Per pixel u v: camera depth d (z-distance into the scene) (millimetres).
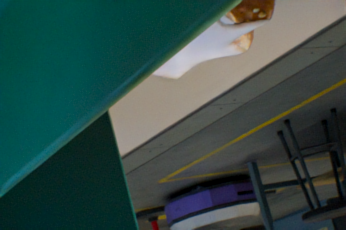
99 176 294
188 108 346
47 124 180
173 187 5464
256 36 279
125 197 294
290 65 3402
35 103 184
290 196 7392
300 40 295
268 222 5168
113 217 291
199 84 316
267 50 297
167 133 3991
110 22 153
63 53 170
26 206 283
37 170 288
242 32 236
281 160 5507
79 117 167
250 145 4774
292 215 5014
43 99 180
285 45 296
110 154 297
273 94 3791
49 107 178
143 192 5364
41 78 180
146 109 331
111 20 152
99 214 290
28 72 185
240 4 229
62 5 168
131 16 147
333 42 3244
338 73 3722
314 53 3323
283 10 261
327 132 4581
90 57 161
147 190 5331
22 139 192
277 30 278
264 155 5182
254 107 3936
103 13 155
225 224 5803
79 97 166
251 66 311
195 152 4580
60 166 291
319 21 280
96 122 299
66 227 285
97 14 157
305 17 273
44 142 182
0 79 199
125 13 148
